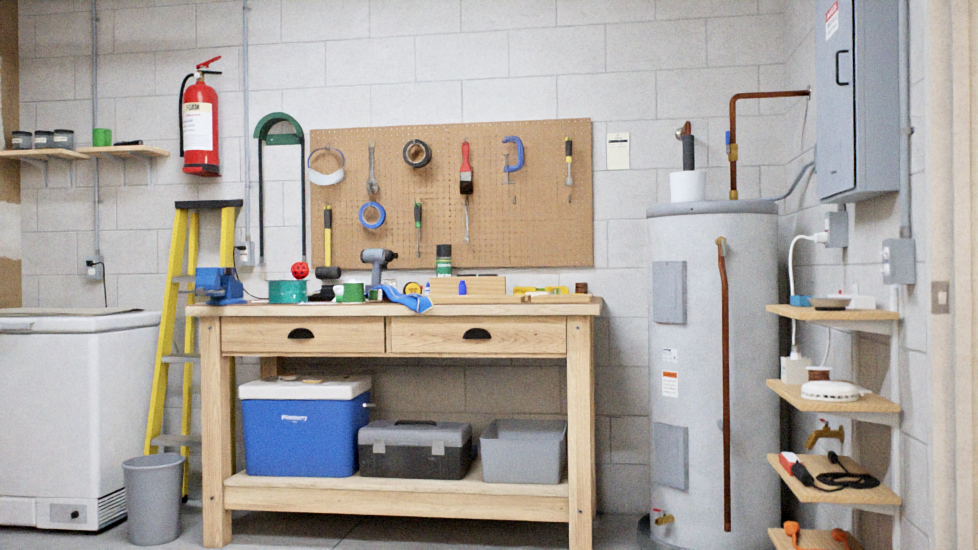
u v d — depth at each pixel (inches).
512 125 131.77
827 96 85.03
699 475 106.87
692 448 107.31
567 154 127.82
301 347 113.89
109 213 144.60
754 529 106.38
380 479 115.78
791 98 120.90
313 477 117.37
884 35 75.34
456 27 134.18
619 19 129.86
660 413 111.33
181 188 142.32
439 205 133.81
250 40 140.08
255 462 118.34
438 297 110.97
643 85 129.31
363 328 112.40
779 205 126.04
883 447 80.87
